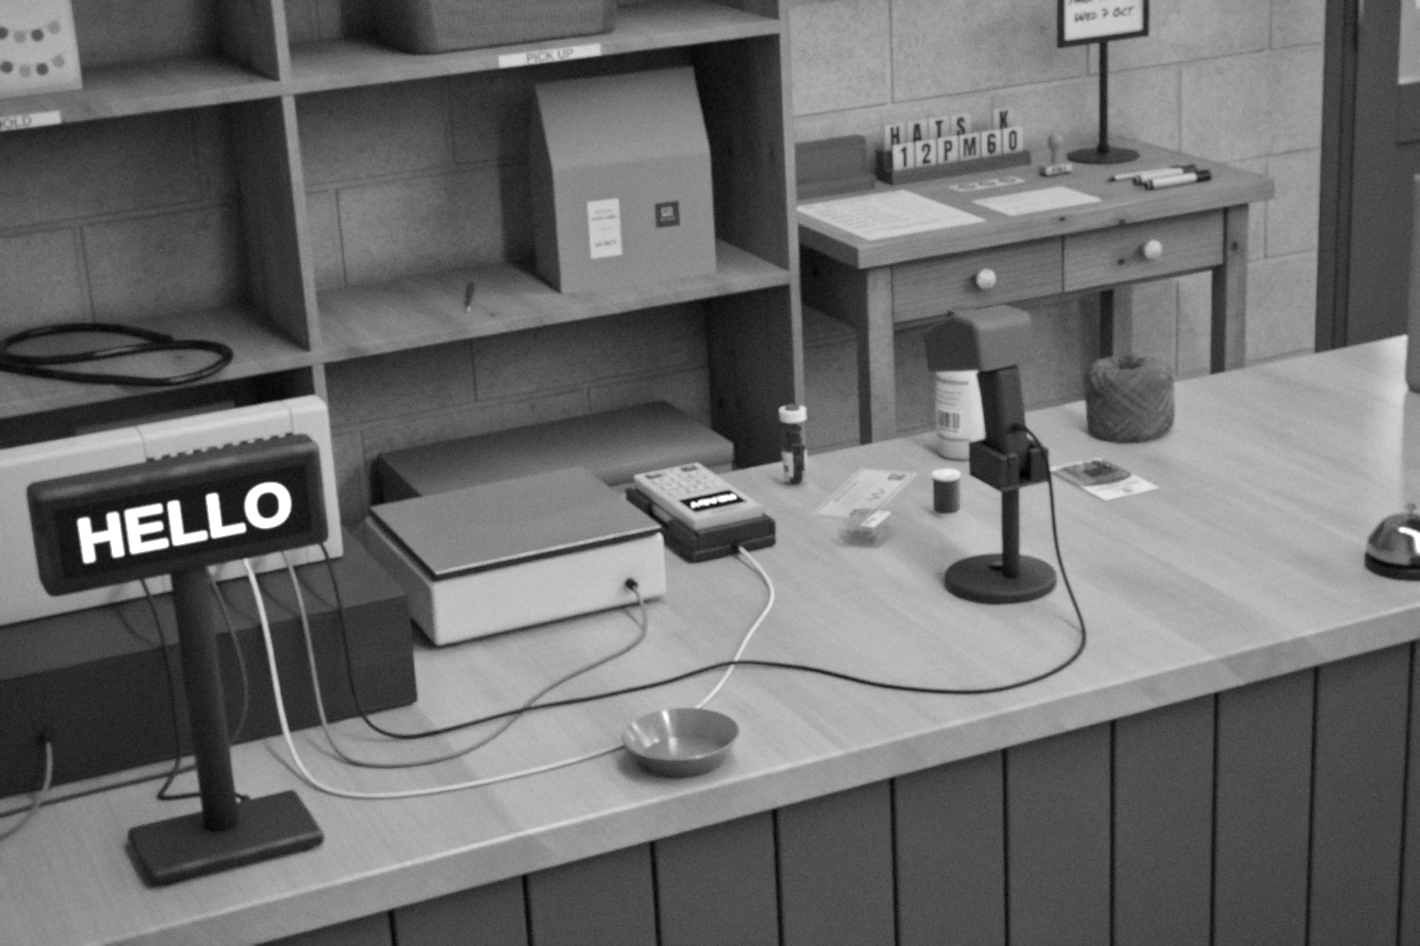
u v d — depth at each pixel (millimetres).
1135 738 2175
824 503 2584
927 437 2779
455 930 1930
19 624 2090
